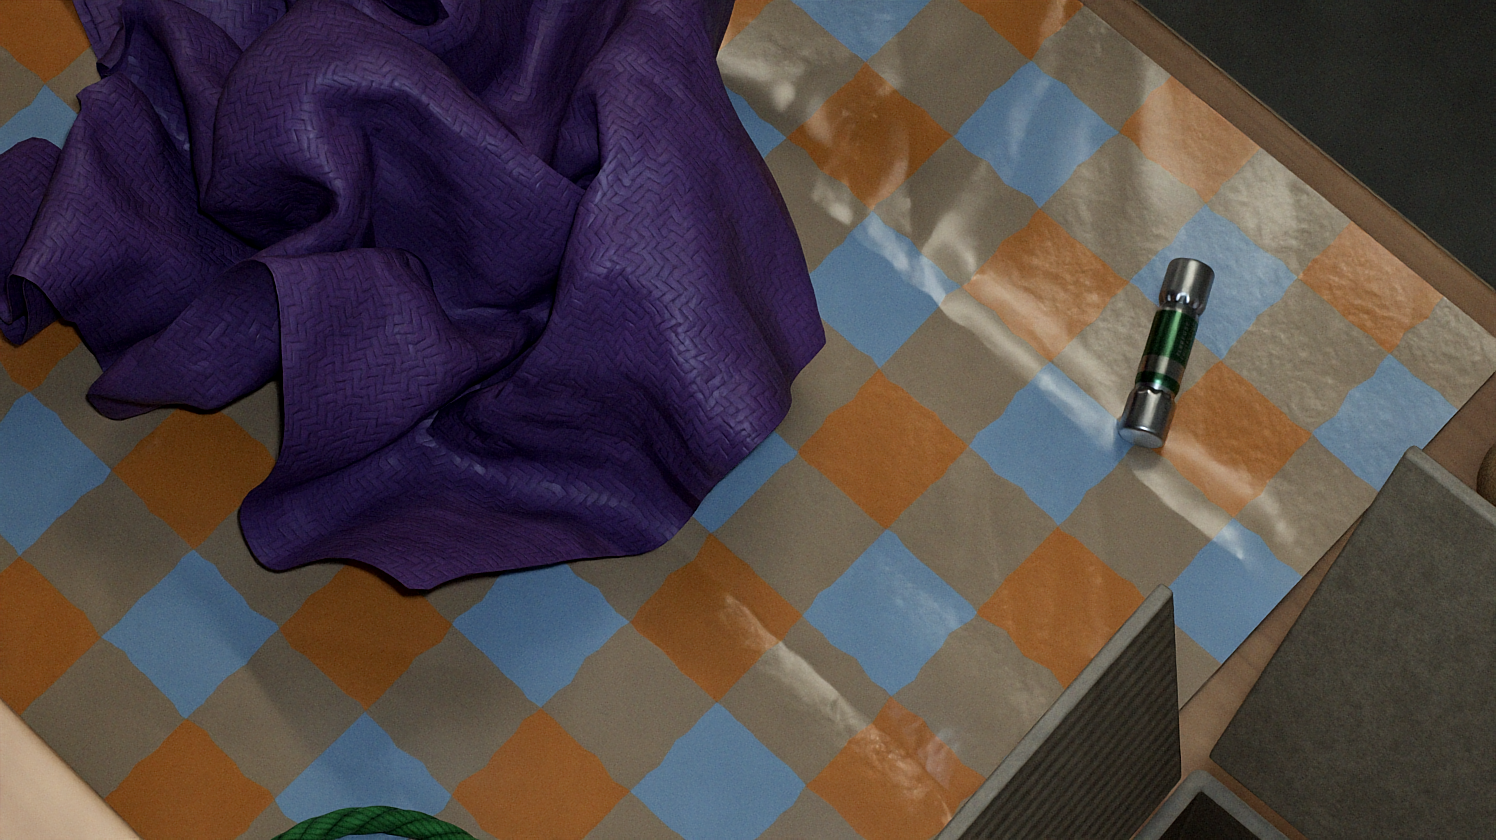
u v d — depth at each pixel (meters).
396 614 0.880
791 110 0.931
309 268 0.830
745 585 0.882
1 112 0.935
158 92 0.907
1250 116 0.930
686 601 0.880
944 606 0.879
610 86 0.846
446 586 0.883
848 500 0.890
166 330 0.840
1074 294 0.910
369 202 0.853
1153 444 0.888
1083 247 0.915
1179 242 0.916
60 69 0.939
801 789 0.862
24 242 0.881
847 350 0.905
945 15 0.941
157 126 0.896
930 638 0.876
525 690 0.873
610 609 0.880
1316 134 1.897
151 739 0.869
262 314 0.845
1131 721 0.629
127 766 0.867
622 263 0.834
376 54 0.844
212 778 0.865
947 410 0.899
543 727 0.869
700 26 0.874
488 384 0.891
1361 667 0.633
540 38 0.935
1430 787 0.641
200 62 0.881
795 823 0.859
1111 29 0.939
